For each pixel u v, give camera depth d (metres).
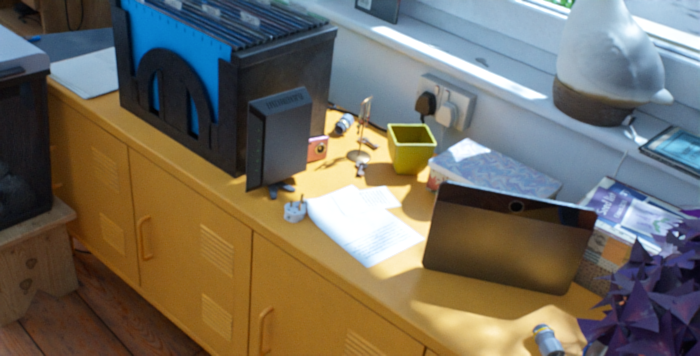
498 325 1.039
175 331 1.743
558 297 1.111
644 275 0.798
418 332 1.021
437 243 1.100
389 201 1.295
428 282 1.106
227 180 1.293
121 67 1.425
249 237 1.237
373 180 1.354
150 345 1.694
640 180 1.265
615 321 0.737
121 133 1.411
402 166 1.354
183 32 1.245
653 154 1.178
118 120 1.441
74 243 1.989
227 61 1.183
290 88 1.307
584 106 1.250
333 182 1.330
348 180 1.343
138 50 1.378
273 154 1.210
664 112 1.317
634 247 0.877
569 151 1.352
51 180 1.616
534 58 1.479
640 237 1.067
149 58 1.339
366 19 1.636
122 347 1.678
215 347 1.505
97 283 1.859
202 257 1.385
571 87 1.257
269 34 1.236
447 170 1.285
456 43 1.565
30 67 1.412
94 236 1.725
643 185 1.264
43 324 1.712
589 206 1.126
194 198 1.315
